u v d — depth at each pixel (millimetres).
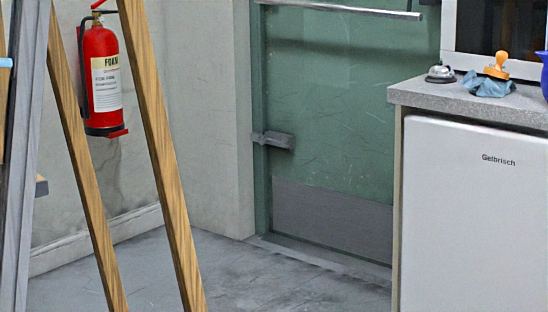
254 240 3950
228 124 3834
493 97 2408
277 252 3829
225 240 3957
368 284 3534
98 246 2235
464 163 2438
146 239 3986
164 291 3518
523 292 2415
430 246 2567
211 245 3911
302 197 3831
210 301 3432
